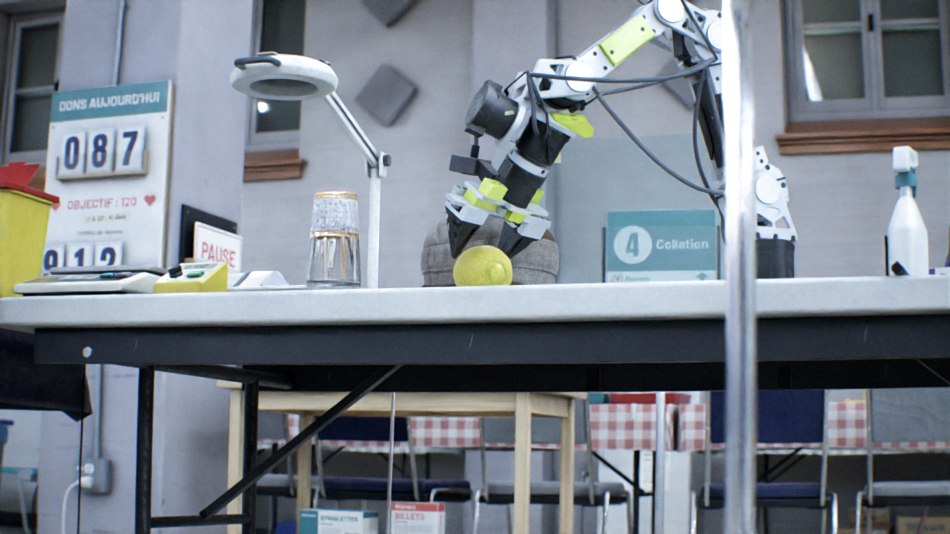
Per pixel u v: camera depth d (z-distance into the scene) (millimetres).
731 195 980
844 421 4911
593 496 4733
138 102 4199
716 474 7759
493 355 1837
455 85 8550
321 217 2020
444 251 2060
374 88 8639
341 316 1873
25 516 8248
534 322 1827
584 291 1775
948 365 2296
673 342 1766
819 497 4443
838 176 7761
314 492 5236
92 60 4321
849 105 8061
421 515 4183
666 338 1769
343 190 8689
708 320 1756
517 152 1926
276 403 4065
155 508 4045
